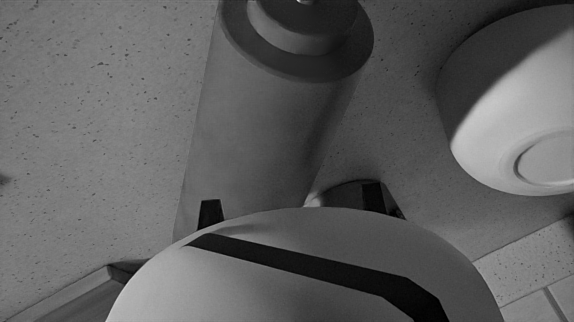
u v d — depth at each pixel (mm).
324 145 279
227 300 114
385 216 136
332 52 245
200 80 306
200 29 281
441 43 349
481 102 333
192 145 301
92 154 321
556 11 332
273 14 234
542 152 340
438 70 368
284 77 236
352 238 125
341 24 239
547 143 335
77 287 408
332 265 103
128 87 293
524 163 347
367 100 367
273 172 278
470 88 339
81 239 377
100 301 422
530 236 642
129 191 356
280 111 249
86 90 286
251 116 254
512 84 324
